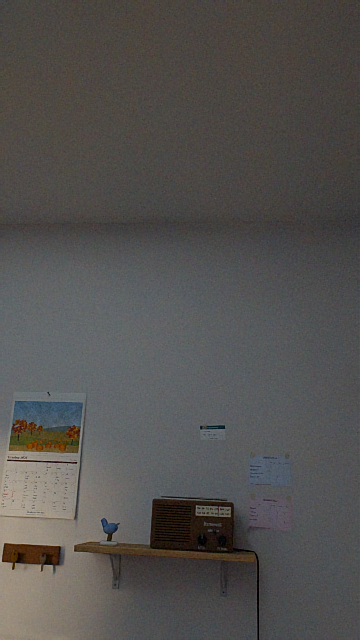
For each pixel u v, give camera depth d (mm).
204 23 1387
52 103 1695
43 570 2060
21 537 2101
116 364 2239
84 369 2249
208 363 2197
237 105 1664
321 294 2220
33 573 2062
